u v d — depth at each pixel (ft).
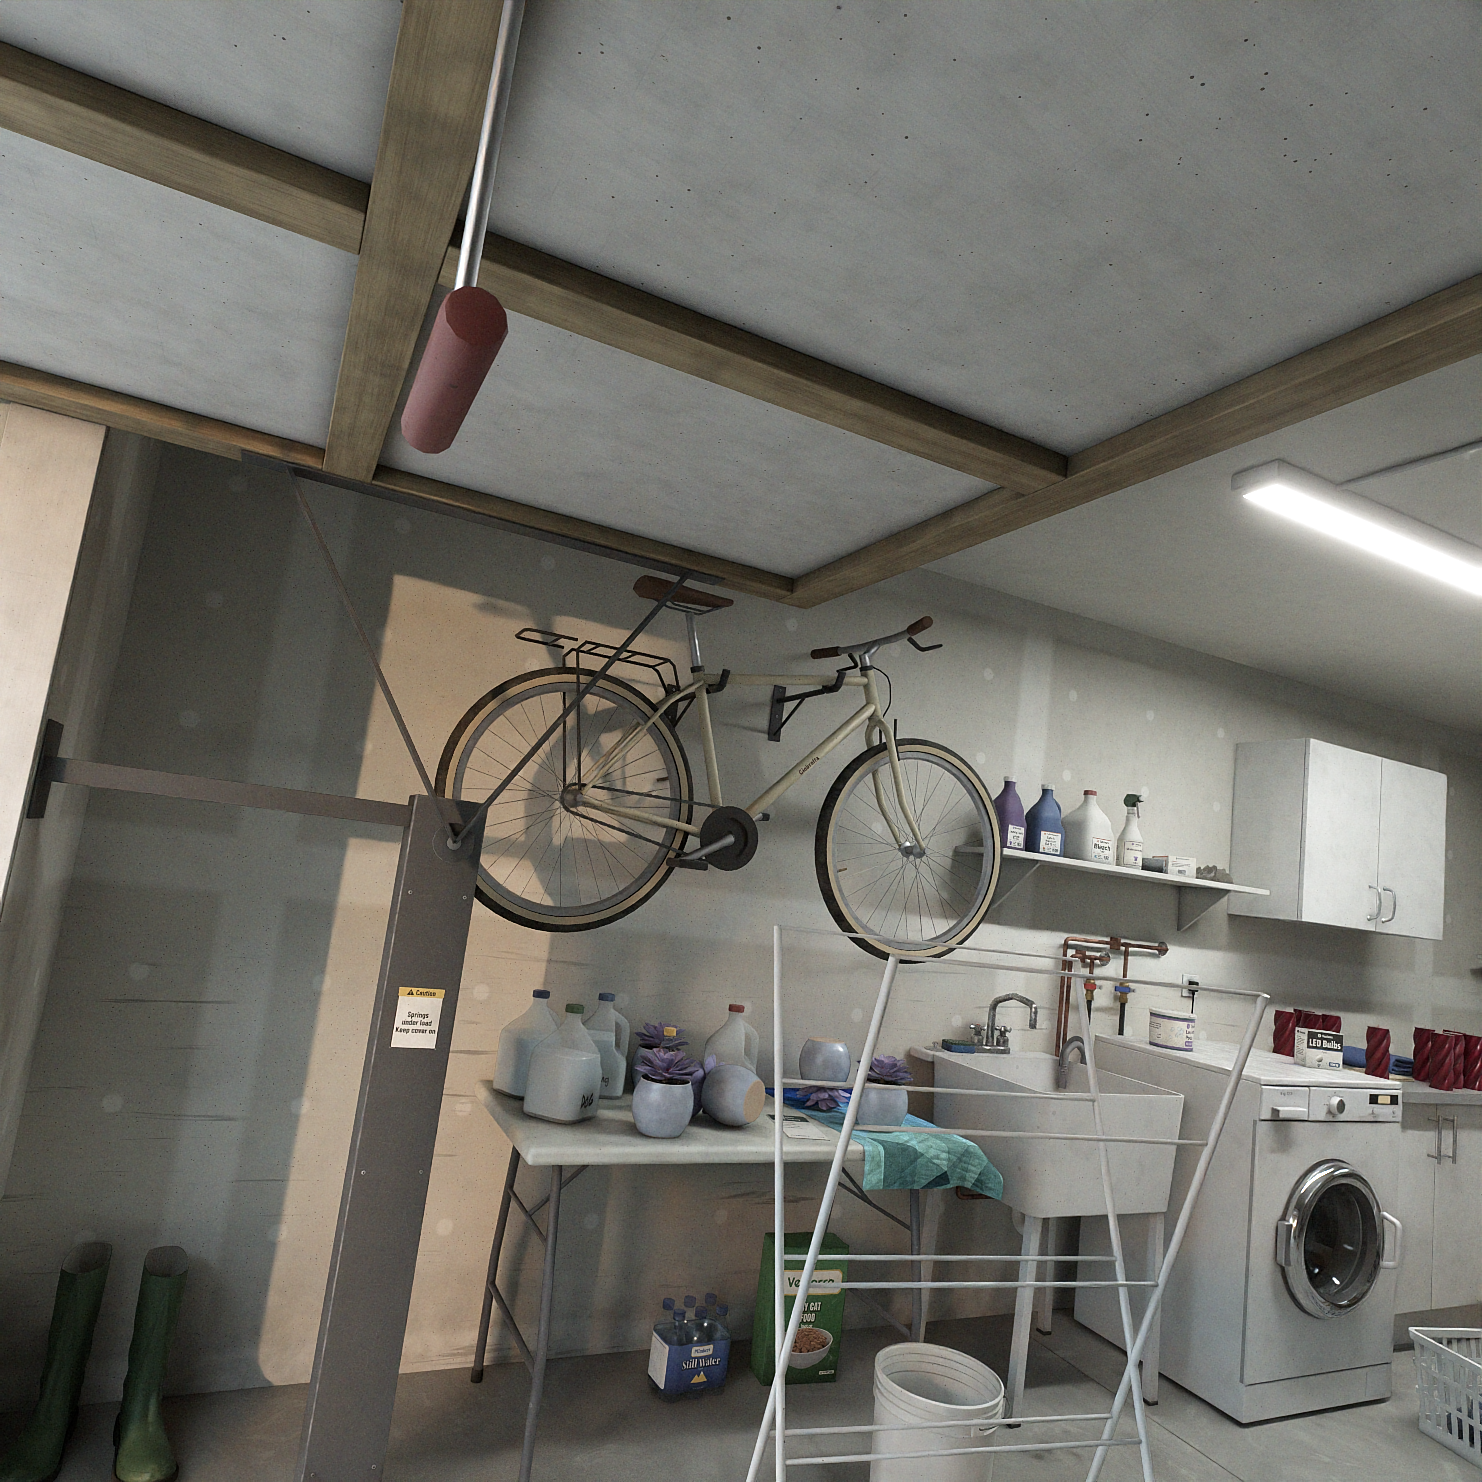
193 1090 7.743
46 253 4.287
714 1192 9.599
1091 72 2.709
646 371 4.659
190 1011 7.769
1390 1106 10.319
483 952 8.788
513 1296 8.704
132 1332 7.464
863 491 5.740
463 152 3.153
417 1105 6.495
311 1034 8.137
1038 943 11.589
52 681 5.737
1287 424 4.175
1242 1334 9.244
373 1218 6.333
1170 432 4.398
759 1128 8.172
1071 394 4.389
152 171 3.446
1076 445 4.857
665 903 9.576
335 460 5.954
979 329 3.982
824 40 2.714
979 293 3.748
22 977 6.412
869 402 4.460
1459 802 15.521
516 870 8.965
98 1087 7.472
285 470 6.185
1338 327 3.682
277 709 8.187
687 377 4.667
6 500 5.646
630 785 9.500
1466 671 12.538
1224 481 8.143
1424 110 2.697
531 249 3.806
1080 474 4.890
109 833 7.612
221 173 3.410
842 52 2.745
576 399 5.035
